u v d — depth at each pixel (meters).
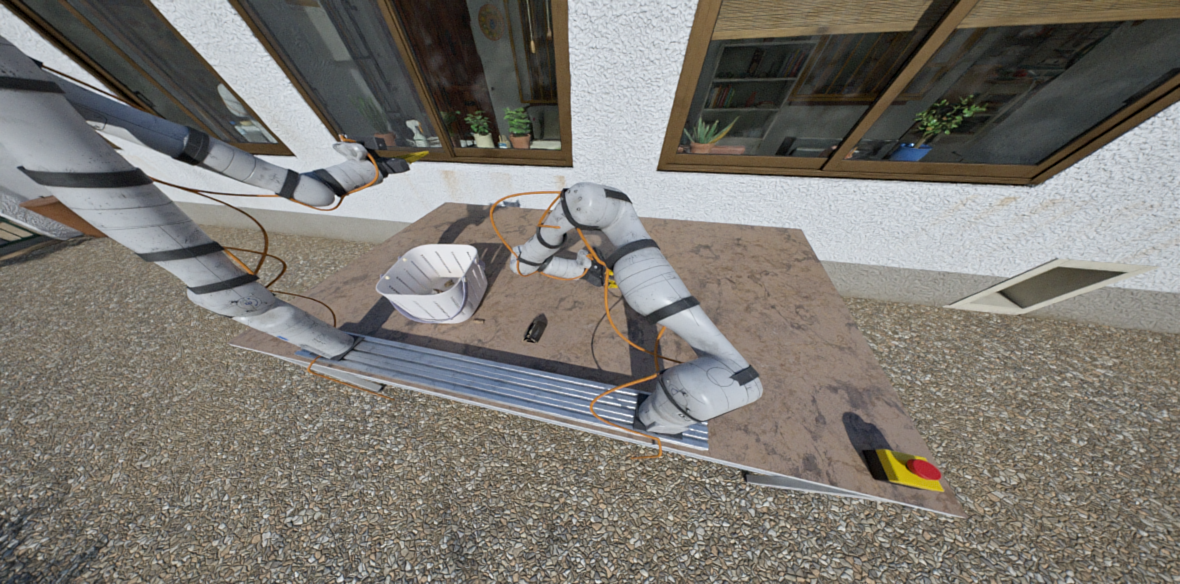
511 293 0.966
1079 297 1.453
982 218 1.229
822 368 0.705
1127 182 1.015
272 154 1.945
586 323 0.849
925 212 1.261
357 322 0.886
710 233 1.220
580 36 1.000
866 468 0.540
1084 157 0.986
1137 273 1.278
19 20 1.426
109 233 0.384
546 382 0.663
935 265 1.483
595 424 0.597
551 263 0.726
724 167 1.311
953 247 1.374
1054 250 1.281
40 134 0.308
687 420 0.379
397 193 1.919
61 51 1.535
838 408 0.628
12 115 0.292
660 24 0.929
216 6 1.172
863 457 0.554
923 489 0.495
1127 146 0.935
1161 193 1.022
